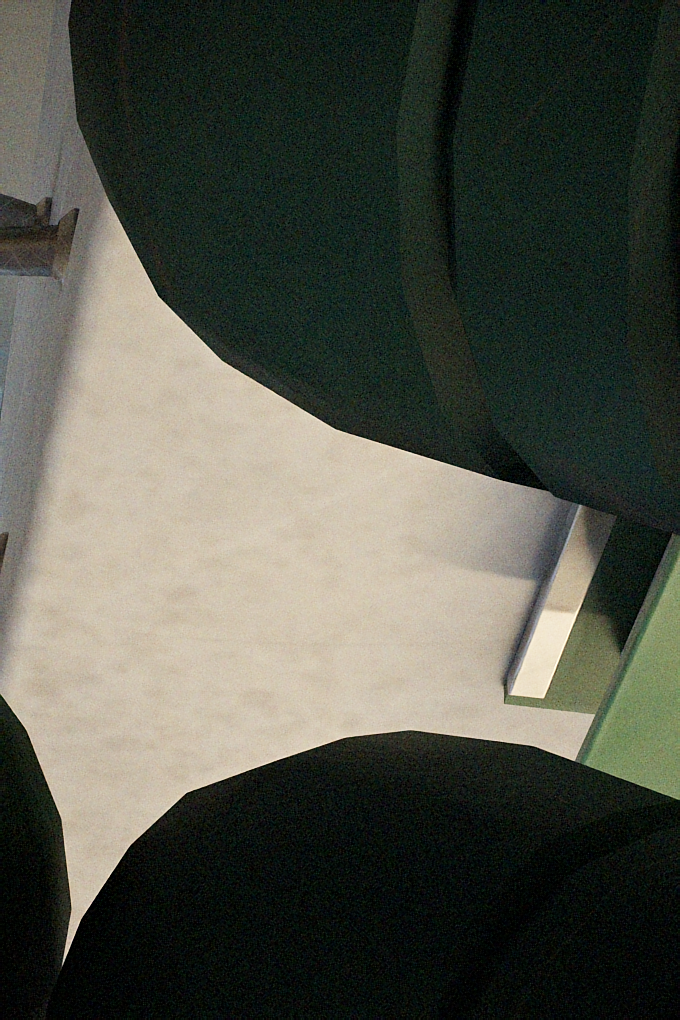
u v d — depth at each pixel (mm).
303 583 306
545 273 68
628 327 67
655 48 64
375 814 87
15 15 1195
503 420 72
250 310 76
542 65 66
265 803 90
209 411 284
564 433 71
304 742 330
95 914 92
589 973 80
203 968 85
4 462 881
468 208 68
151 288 271
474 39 67
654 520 74
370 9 69
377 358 74
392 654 316
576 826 87
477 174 68
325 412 80
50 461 292
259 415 285
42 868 98
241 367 82
